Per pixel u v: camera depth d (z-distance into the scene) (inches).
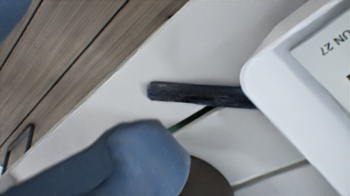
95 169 2.14
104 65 36.16
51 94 42.56
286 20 6.38
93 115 11.23
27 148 45.27
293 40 7.06
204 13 7.66
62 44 36.93
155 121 2.70
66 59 37.98
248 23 7.37
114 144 2.41
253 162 9.55
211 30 7.82
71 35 35.67
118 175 2.29
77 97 40.86
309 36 6.41
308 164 8.87
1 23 3.10
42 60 39.69
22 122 49.75
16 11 3.12
